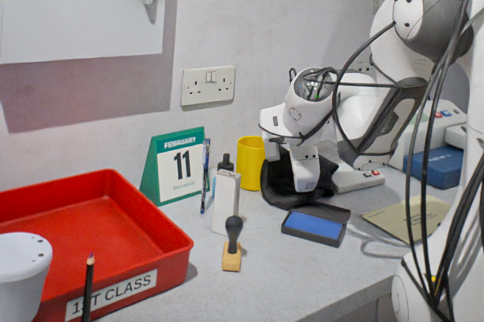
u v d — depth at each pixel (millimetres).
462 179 621
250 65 1348
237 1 1301
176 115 1232
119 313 778
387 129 881
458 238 559
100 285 757
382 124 873
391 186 1267
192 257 918
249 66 1347
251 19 1334
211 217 1053
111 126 1138
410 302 587
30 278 605
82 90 1091
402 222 1090
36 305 628
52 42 964
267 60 1381
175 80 1220
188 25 1224
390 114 856
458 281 575
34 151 1049
